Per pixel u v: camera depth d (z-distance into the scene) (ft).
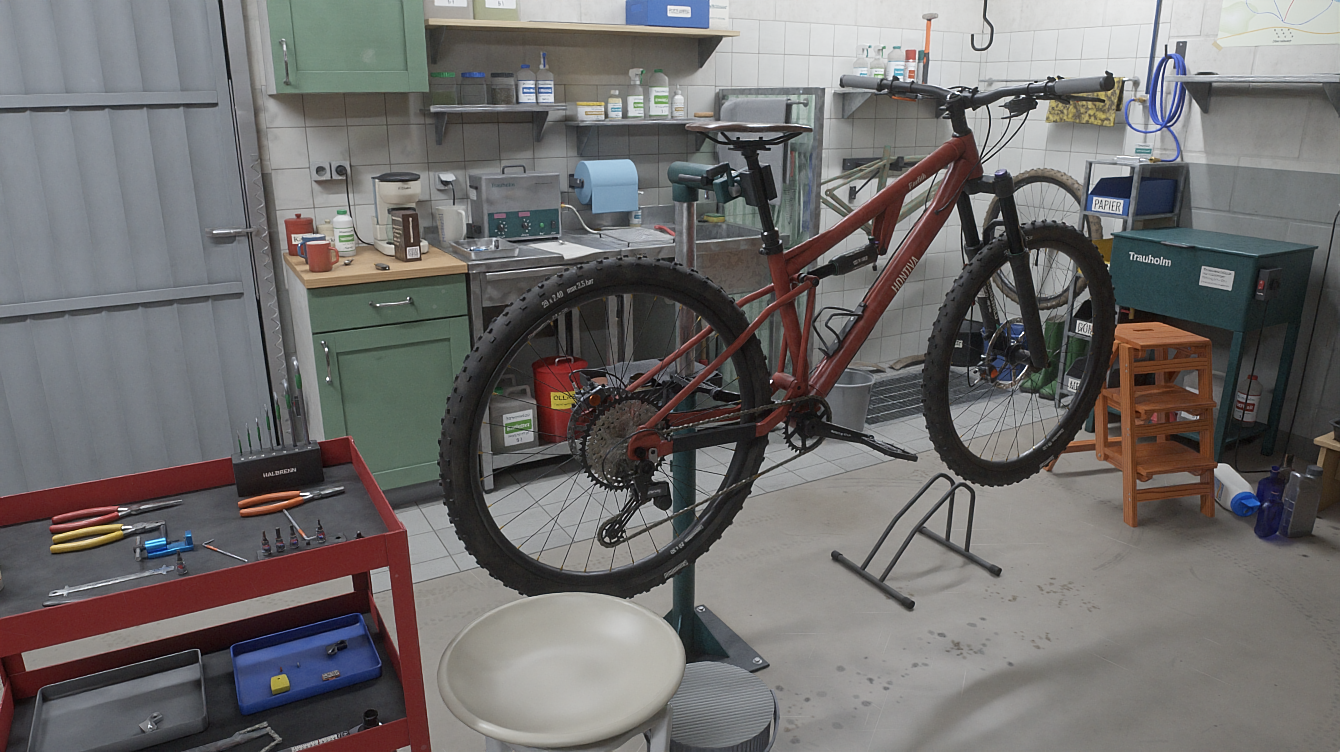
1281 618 8.275
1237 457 12.107
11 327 9.573
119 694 4.897
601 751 4.406
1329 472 10.312
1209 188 12.618
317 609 5.615
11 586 4.005
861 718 7.010
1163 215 12.841
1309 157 11.378
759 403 6.228
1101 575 9.102
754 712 5.747
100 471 10.383
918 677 7.509
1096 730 6.828
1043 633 8.114
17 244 9.398
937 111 15.581
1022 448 12.468
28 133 9.194
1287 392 12.075
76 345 9.934
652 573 6.163
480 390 5.148
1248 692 7.228
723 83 13.358
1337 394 11.506
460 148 11.651
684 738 5.510
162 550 4.306
